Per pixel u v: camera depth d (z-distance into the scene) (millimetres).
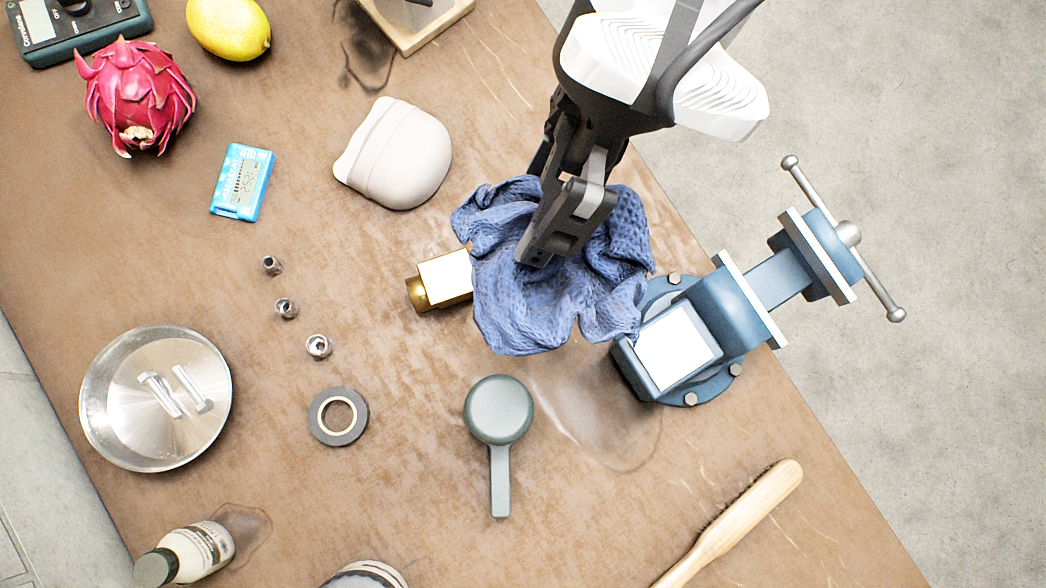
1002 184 1764
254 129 776
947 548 1603
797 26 1811
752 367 758
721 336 668
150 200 756
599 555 716
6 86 770
